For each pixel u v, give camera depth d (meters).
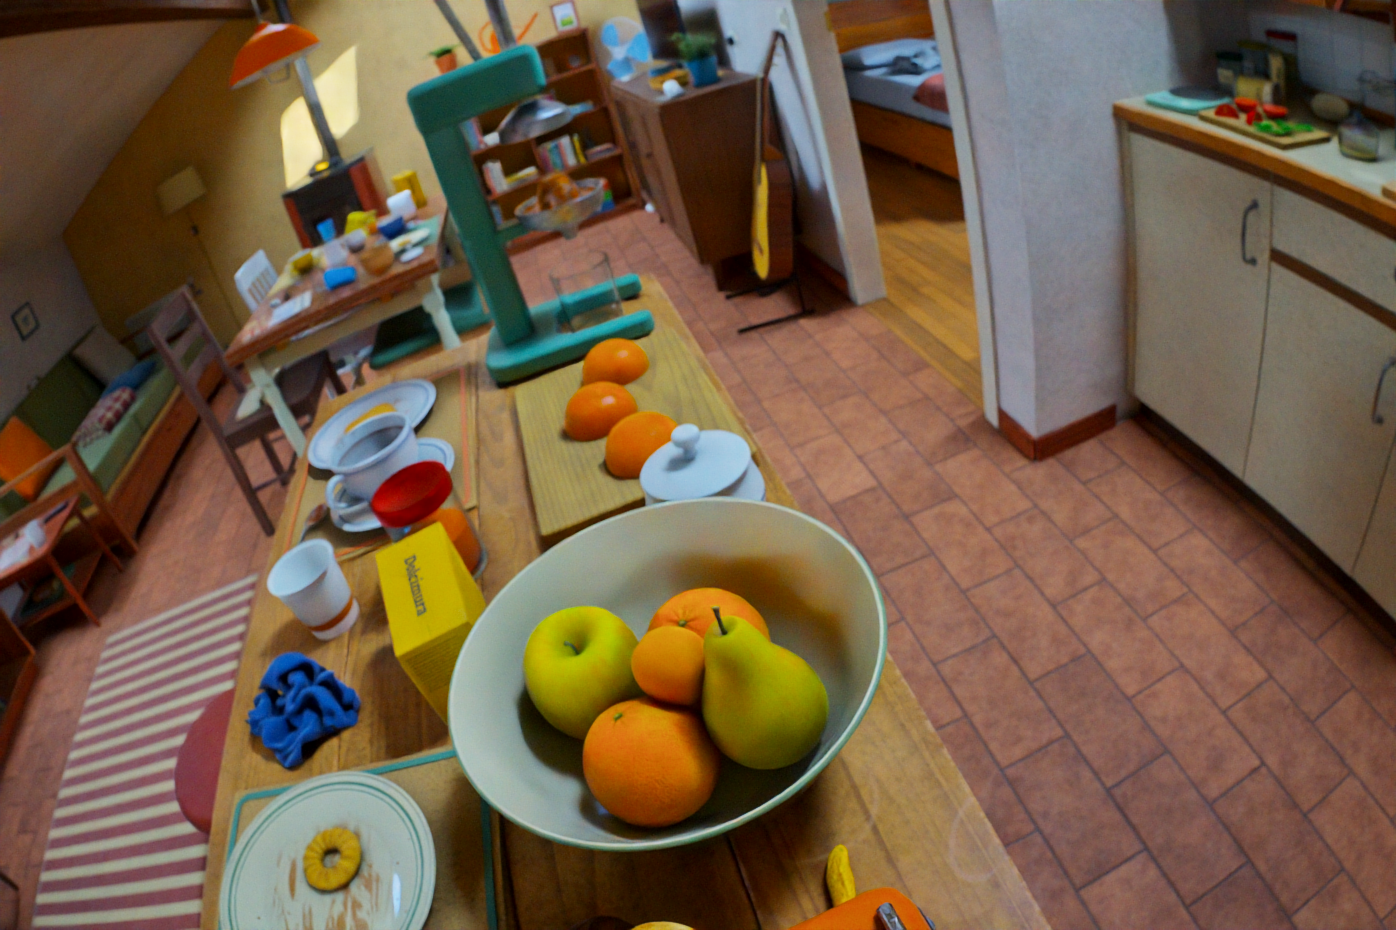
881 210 3.707
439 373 1.058
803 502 2.094
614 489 0.693
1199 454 1.775
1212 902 0.933
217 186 4.065
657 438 0.696
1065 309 1.757
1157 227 1.563
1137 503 1.742
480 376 1.010
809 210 3.087
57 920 1.272
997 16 1.350
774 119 2.958
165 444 3.447
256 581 2.445
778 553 0.494
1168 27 1.432
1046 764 1.286
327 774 0.485
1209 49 1.482
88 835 1.549
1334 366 1.142
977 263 1.885
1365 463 1.115
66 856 1.478
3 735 1.935
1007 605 1.625
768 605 0.505
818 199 2.926
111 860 1.468
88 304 4.039
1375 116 1.180
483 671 0.454
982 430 2.140
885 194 3.888
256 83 3.831
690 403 0.778
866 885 0.368
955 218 3.425
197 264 4.260
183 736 1.857
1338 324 1.097
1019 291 1.753
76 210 3.736
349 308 2.252
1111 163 1.586
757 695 0.378
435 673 0.501
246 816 0.481
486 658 0.461
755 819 0.326
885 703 0.465
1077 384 1.886
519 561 0.673
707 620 0.446
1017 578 1.678
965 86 1.592
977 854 0.363
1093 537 1.703
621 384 0.842
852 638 0.431
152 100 3.550
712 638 0.381
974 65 1.514
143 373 3.552
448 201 0.880
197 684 2.046
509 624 0.484
